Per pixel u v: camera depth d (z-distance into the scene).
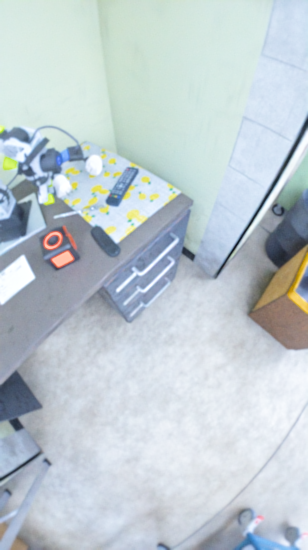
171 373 1.098
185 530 0.622
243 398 1.019
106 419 0.973
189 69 0.458
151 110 0.696
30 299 0.514
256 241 1.494
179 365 1.118
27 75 0.449
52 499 0.693
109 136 0.965
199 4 0.254
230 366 1.108
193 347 1.163
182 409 1.004
